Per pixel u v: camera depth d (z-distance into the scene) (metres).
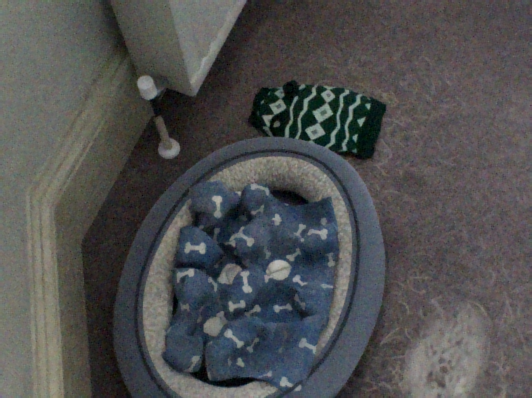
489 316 1.204
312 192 1.195
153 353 1.083
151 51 1.130
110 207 1.310
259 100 1.348
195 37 1.133
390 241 1.262
